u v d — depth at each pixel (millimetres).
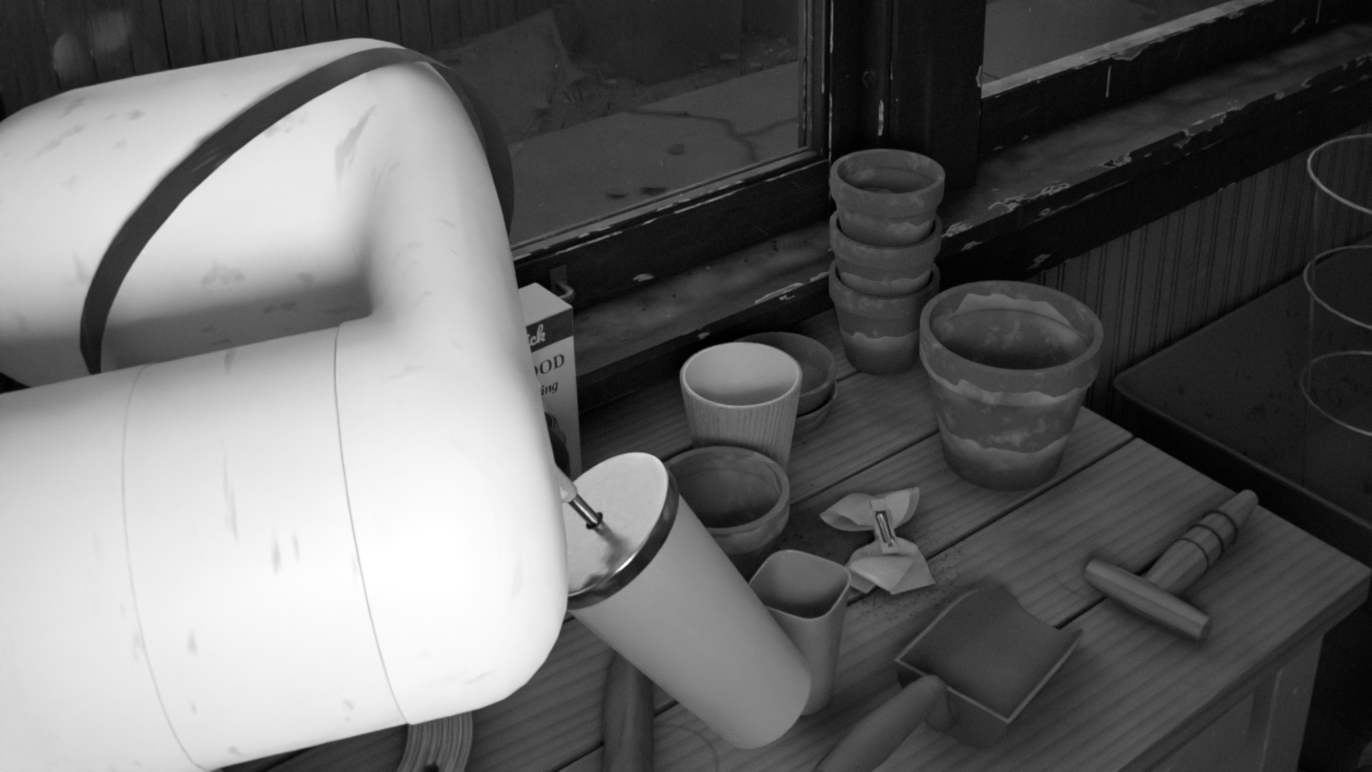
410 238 327
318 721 283
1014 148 1785
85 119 368
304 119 369
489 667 286
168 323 362
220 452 279
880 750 904
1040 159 1755
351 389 288
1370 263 2226
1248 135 2000
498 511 282
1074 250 1820
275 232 361
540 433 307
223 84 377
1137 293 1976
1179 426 1797
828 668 1015
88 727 268
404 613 275
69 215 355
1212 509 1189
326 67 378
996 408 1211
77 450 279
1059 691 1047
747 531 1075
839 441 1336
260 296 364
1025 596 1141
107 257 349
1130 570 1167
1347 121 2167
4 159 362
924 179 1423
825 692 1025
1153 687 1049
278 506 275
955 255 1614
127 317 358
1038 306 1322
